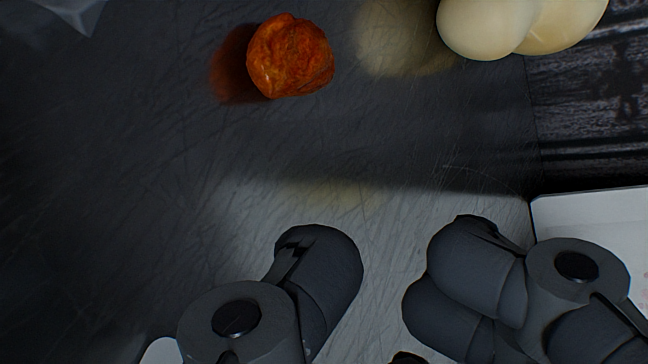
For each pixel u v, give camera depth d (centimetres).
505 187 38.6
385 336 25.7
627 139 43.5
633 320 8.4
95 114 14.8
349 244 10.6
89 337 14.5
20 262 13.2
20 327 13.1
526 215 41.8
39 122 13.7
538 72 44.9
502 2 27.6
